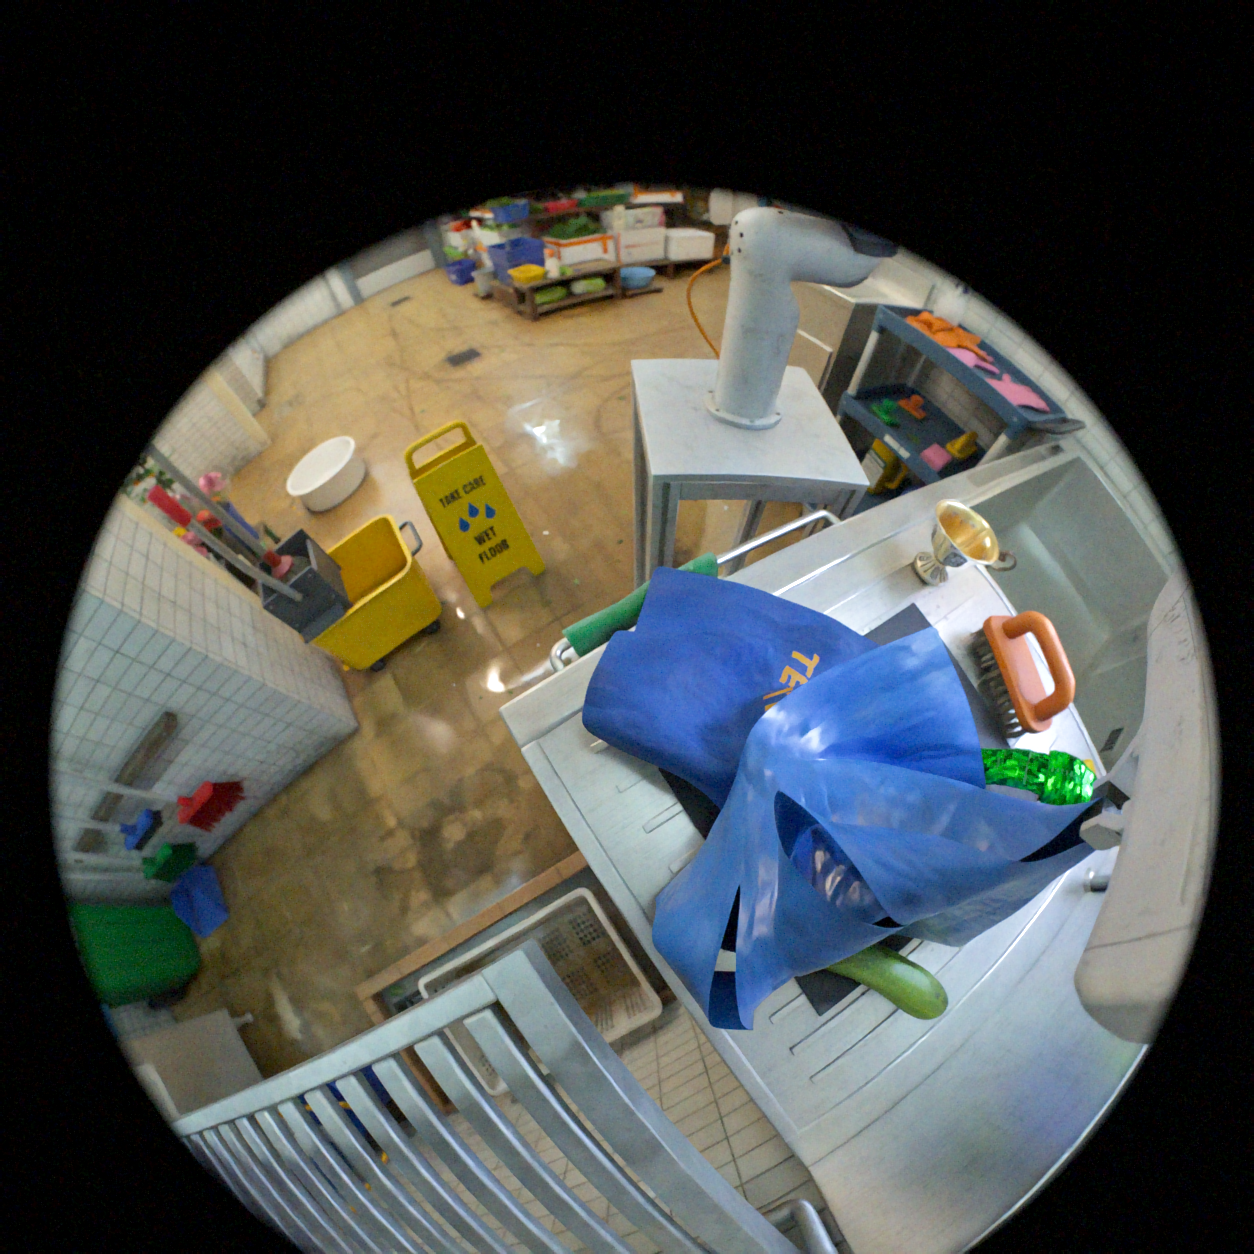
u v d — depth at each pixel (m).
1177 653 0.076
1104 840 0.116
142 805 0.751
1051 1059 0.221
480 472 0.955
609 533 1.405
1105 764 0.423
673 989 0.351
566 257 1.547
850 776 0.247
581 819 0.379
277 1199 0.170
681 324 1.738
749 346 0.362
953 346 0.530
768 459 0.471
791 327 0.328
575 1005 0.235
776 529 0.481
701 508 1.427
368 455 1.545
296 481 1.390
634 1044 0.912
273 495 1.536
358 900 1.180
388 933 1.162
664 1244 0.178
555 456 1.490
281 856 1.204
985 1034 0.316
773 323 0.321
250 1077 0.881
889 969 0.308
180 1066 0.650
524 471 1.476
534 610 1.349
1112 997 0.058
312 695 1.066
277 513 1.504
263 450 1.641
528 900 1.093
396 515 1.452
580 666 0.405
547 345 1.694
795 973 0.216
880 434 0.833
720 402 0.470
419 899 1.183
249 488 1.570
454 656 1.323
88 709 0.440
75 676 0.371
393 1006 1.074
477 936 1.117
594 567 1.378
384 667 1.322
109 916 0.743
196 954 1.104
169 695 0.623
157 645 0.517
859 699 0.310
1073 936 0.319
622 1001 1.010
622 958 1.103
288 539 0.836
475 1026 0.210
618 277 1.652
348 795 1.242
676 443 0.475
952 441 0.804
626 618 0.452
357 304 2.105
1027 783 0.254
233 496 1.570
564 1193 0.190
